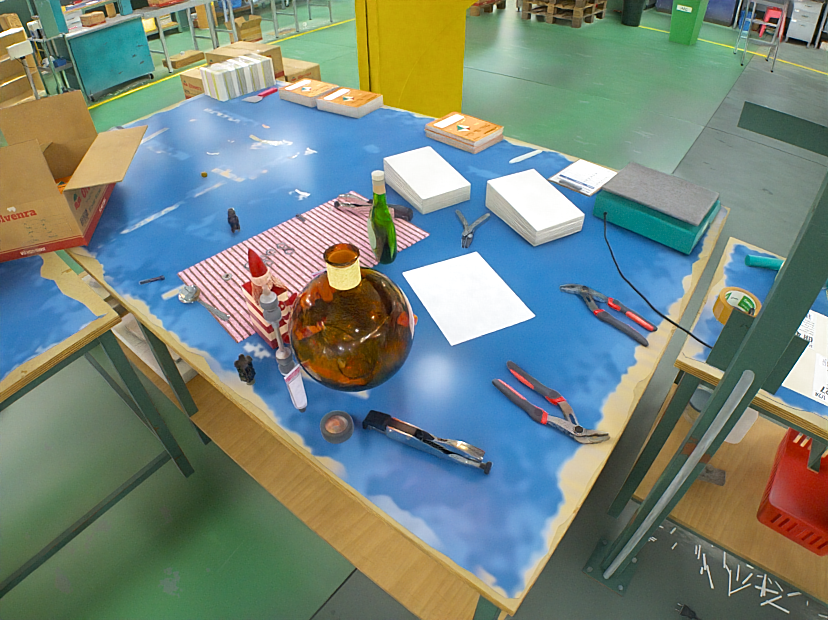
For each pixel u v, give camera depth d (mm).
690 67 5205
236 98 2388
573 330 1114
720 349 858
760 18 7196
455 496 833
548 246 1355
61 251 2820
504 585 717
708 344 1054
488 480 853
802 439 1418
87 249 1445
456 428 936
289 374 899
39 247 1420
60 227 1398
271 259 1351
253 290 1010
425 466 879
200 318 1191
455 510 814
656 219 1315
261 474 1513
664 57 5482
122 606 1358
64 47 4699
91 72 4862
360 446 915
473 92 4475
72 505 1610
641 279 1238
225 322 1172
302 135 1982
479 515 806
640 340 1067
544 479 848
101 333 1194
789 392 946
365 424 930
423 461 887
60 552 1477
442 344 1099
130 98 4972
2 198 1290
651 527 1156
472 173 1681
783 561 1198
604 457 872
